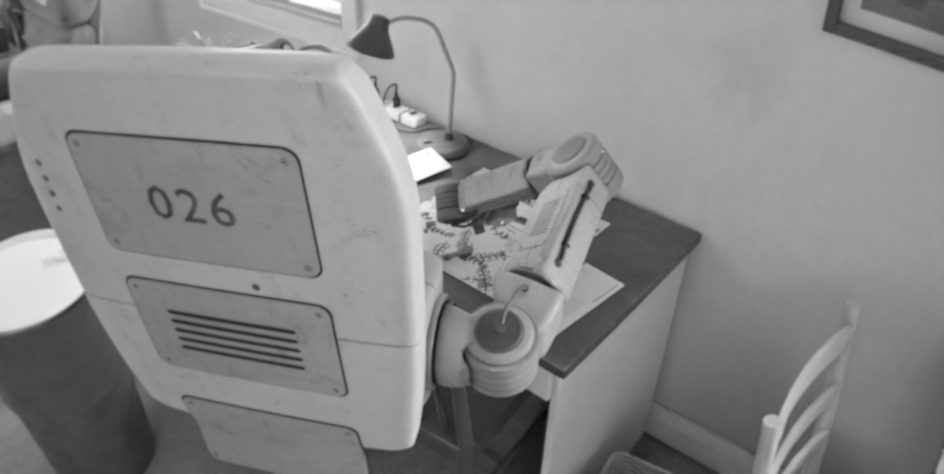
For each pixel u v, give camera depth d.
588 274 1.537
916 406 1.480
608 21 1.599
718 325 1.780
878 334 1.479
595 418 1.650
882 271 1.413
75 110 0.623
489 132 2.013
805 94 1.367
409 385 0.814
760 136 1.478
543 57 1.770
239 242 0.700
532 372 0.955
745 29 1.391
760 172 1.516
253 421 0.934
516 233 1.658
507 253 1.504
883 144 1.299
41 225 2.640
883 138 1.294
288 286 0.733
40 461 1.941
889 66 1.224
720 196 1.612
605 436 1.784
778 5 1.321
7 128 2.375
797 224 1.509
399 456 2.042
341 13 2.182
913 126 1.241
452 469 2.008
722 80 1.479
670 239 1.650
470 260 1.573
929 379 1.431
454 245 1.617
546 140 1.888
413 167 1.862
